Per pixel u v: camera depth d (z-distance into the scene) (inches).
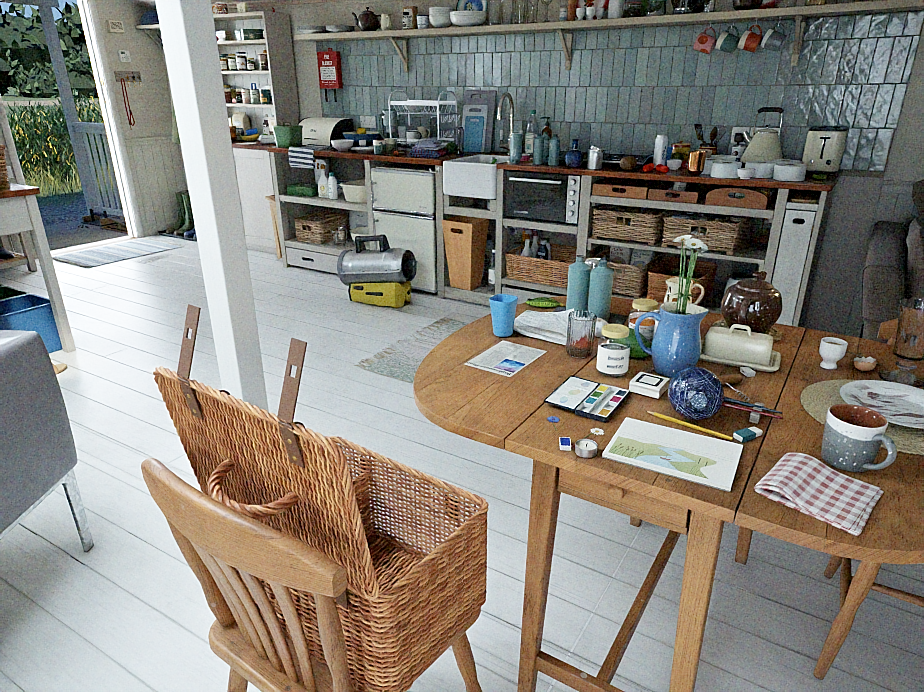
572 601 71.47
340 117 196.70
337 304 165.89
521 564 76.86
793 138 135.56
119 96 220.60
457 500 47.33
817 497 39.98
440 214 161.53
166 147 237.83
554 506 50.58
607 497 47.27
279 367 129.68
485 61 165.97
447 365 59.05
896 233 116.95
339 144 173.59
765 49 133.13
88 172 259.84
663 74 144.71
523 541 80.66
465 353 61.62
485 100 168.65
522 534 81.87
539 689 61.36
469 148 172.53
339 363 131.36
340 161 202.67
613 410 49.83
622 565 76.70
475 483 92.18
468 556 44.23
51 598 72.70
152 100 230.40
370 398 116.88
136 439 104.10
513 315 64.73
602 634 67.31
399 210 167.22
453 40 168.81
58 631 68.41
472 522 43.48
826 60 128.46
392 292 160.02
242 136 207.86
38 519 85.58
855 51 125.69
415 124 183.27
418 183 161.30
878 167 129.61
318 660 43.46
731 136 141.26
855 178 132.35
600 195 138.33
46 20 237.83
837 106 129.90
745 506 39.45
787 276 123.90
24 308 139.17
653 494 41.65
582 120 157.60
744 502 39.81
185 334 37.37
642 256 149.20
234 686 48.45
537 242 167.23
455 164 153.60
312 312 160.27
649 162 141.53
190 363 37.08
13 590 73.94
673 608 70.59
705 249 51.85
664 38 142.29
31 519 85.61
